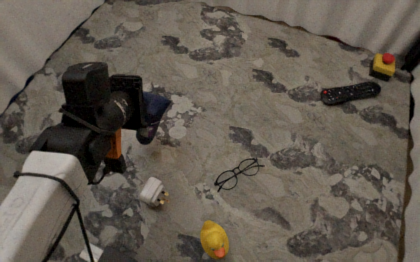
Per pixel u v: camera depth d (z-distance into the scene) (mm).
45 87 901
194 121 816
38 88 901
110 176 737
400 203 672
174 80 894
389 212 662
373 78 882
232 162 749
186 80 892
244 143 776
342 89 834
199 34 999
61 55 975
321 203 684
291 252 628
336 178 715
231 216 677
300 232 650
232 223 668
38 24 877
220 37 988
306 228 654
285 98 848
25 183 265
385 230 640
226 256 630
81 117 359
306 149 761
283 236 648
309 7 926
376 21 845
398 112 812
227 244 613
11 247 215
